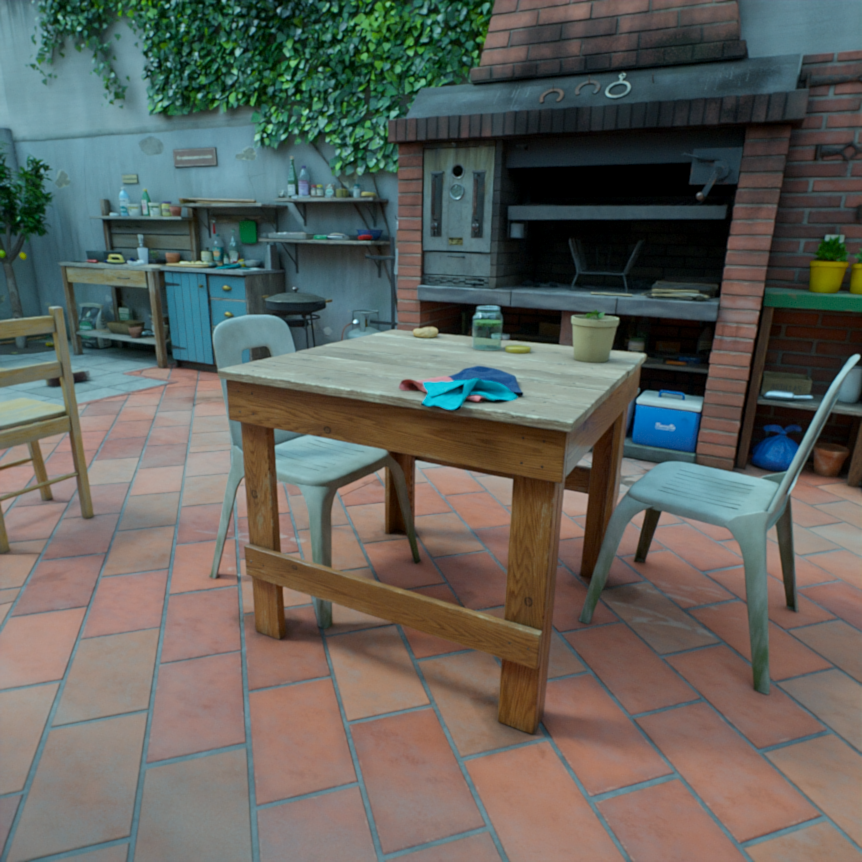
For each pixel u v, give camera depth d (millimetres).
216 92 5048
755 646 1668
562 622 1960
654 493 1836
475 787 1367
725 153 2904
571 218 3351
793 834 1272
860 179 3066
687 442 3306
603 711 1593
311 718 1550
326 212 4942
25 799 1317
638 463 3378
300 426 1569
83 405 4263
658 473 2006
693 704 1624
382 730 1517
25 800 1315
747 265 2987
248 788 1352
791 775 1413
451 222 3616
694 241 3691
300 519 2629
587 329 1793
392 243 4392
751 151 2860
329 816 1290
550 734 1516
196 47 4929
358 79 4433
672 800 1344
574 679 1707
